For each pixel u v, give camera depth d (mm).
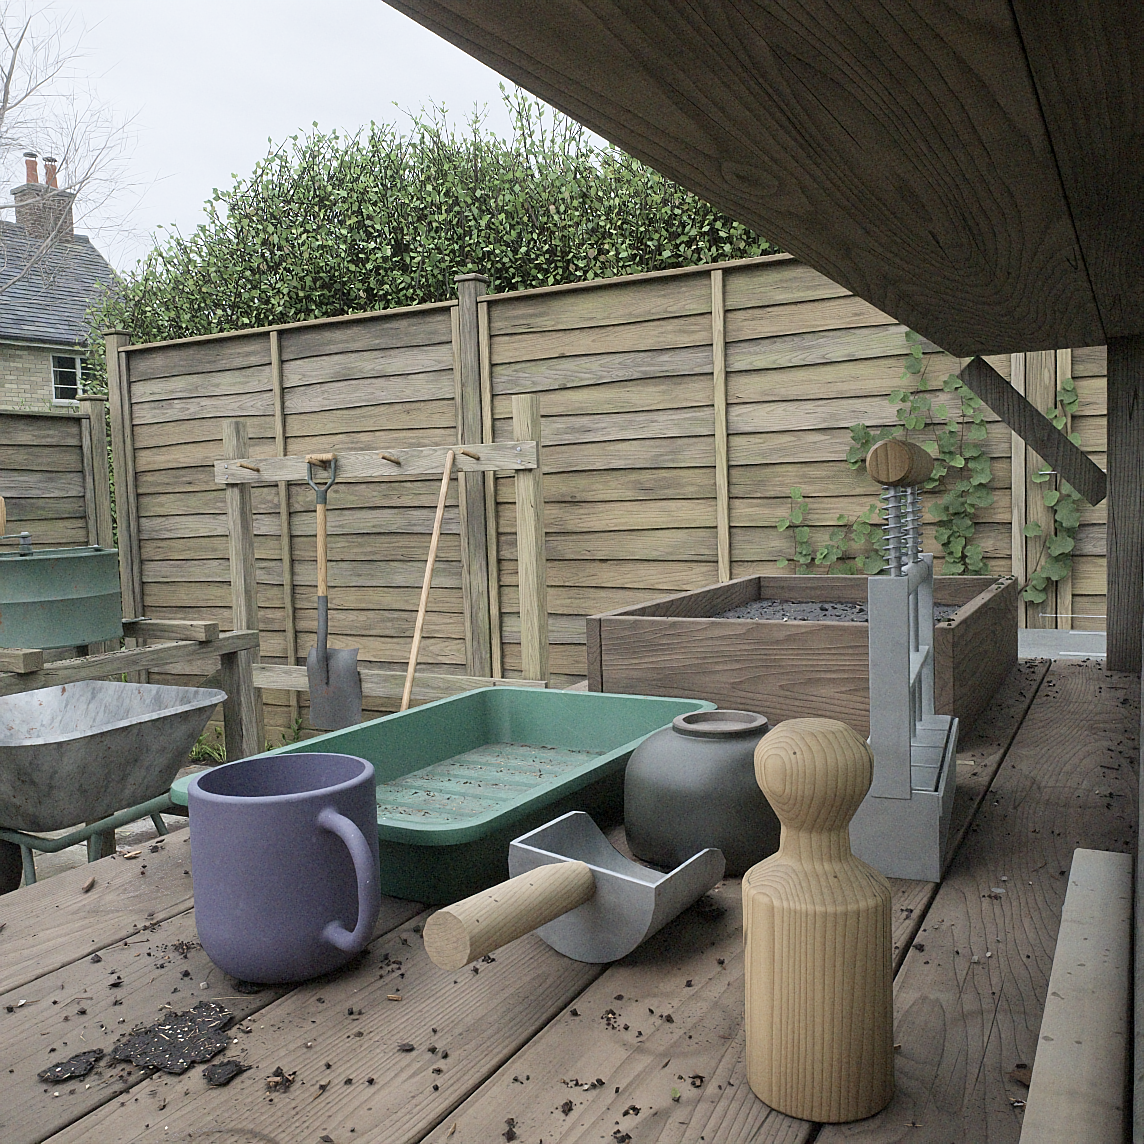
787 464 3389
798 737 380
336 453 3902
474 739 951
